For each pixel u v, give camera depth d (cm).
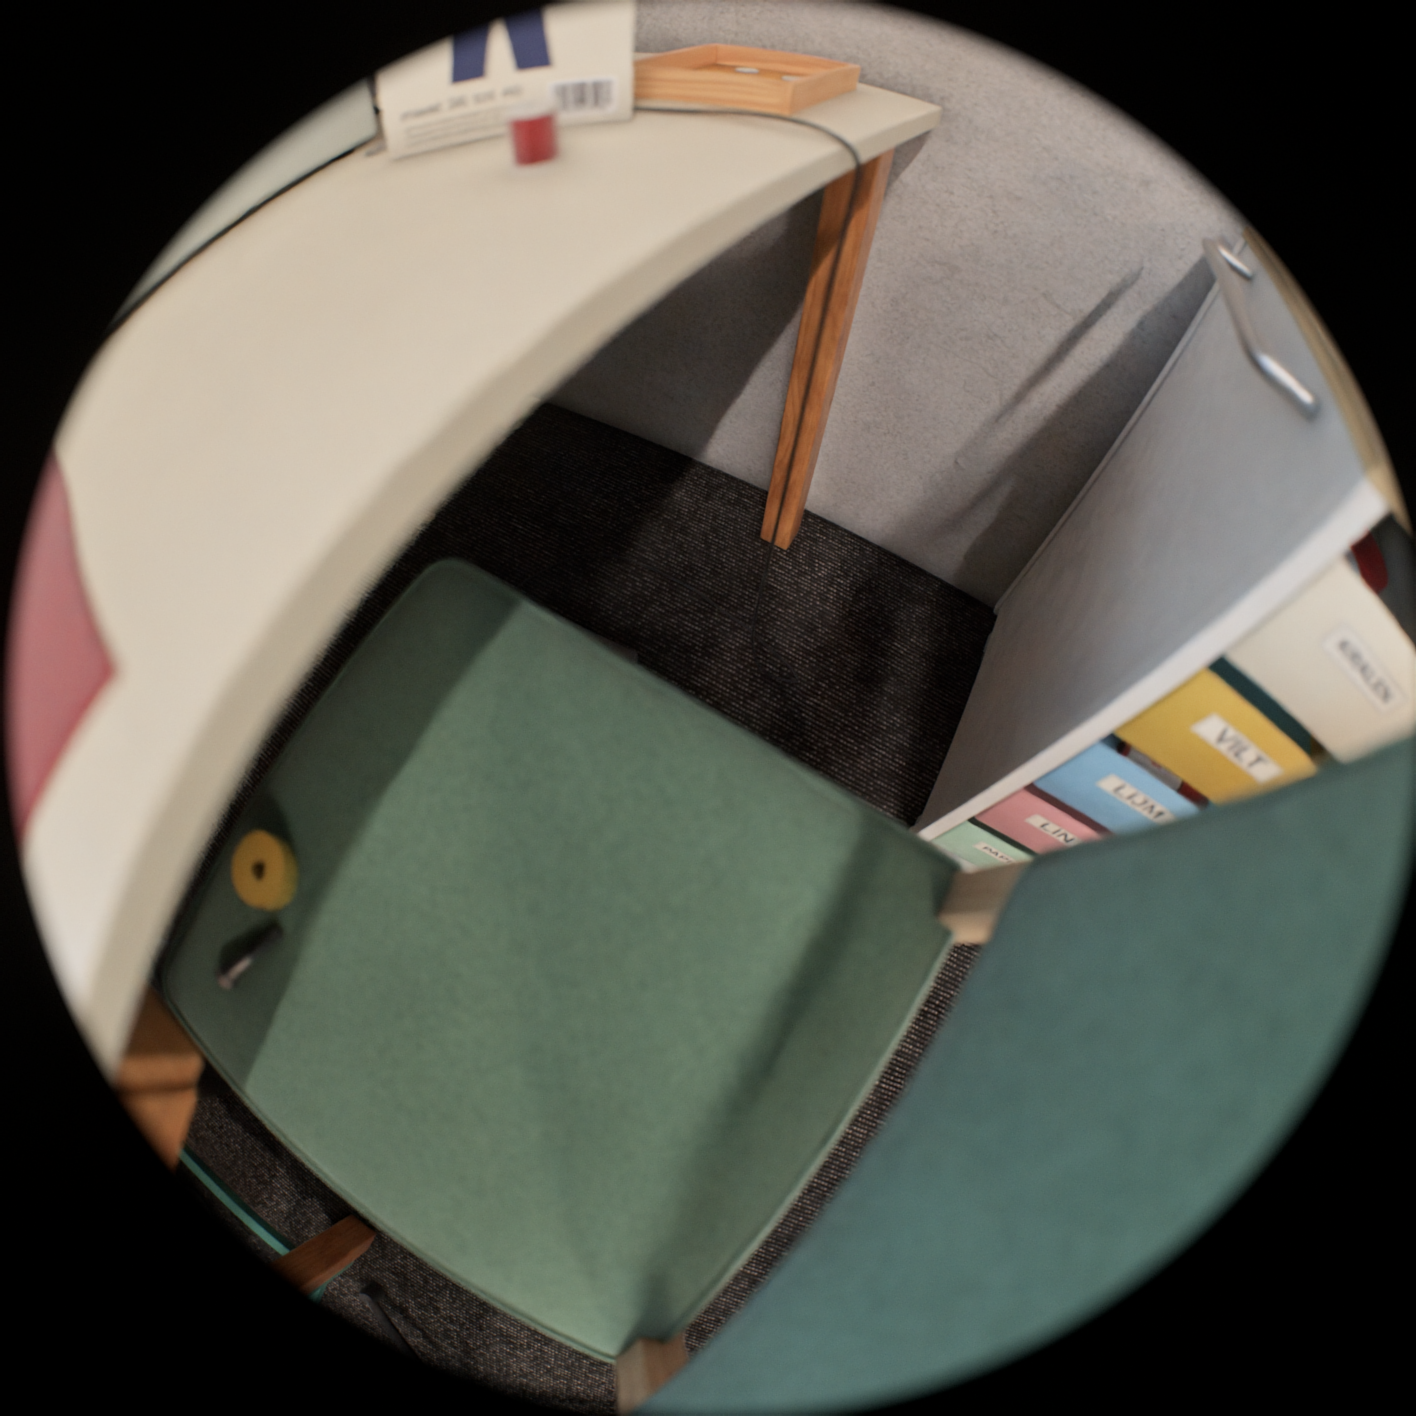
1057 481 75.2
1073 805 53.6
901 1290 14.3
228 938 33.4
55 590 13.4
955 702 96.9
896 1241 16.8
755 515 107.6
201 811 13.3
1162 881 18.0
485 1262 26.9
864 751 93.0
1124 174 35.0
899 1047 77.3
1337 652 22.9
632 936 36.3
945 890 38.8
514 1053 33.5
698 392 96.6
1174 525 38.3
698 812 39.2
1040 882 26.6
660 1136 31.6
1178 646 31.4
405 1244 27.3
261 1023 31.3
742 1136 31.6
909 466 88.4
